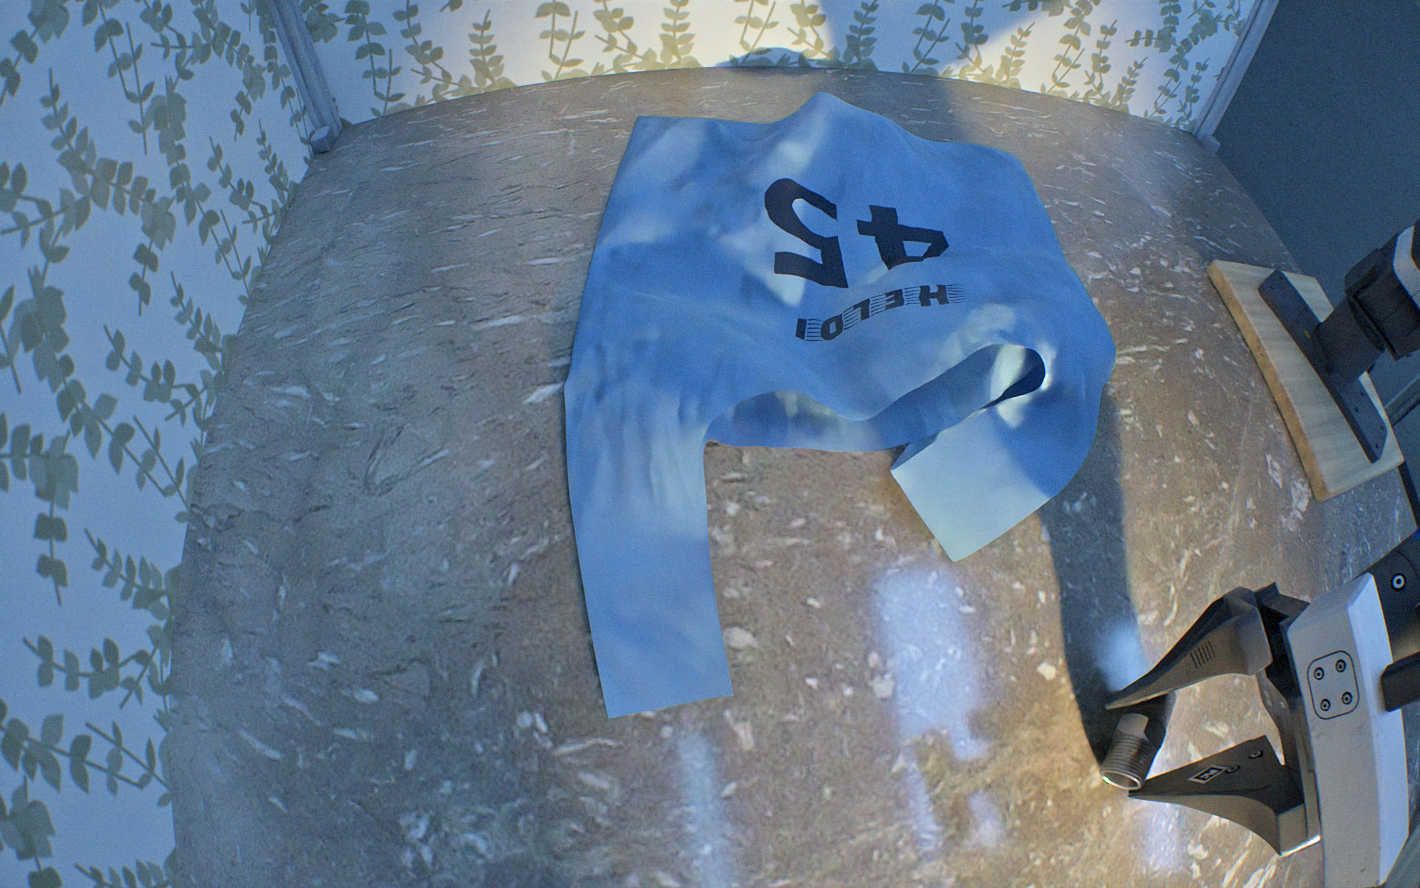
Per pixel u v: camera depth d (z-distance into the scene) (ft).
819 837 0.741
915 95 1.591
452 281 1.180
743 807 0.761
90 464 0.631
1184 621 0.878
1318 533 0.956
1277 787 0.426
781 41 1.546
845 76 1.616
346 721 0.779
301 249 1.244
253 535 0.907
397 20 1.255
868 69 1.648
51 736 0.413
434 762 0.765
